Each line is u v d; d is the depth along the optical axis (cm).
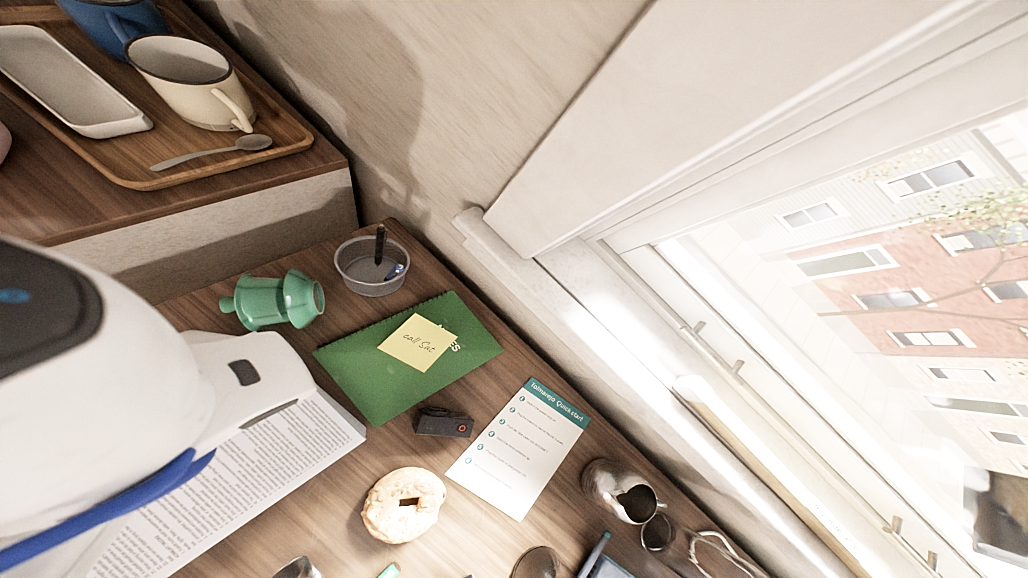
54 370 6.2
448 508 38.7
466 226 31.7
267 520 32.3
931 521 34.7
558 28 16.1
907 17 8.7
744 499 33.8
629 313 35.8
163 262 43.4
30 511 8.2
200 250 45.4
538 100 19.9
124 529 26.7
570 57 16.8
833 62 10.1
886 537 39.2
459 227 32.1
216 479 29.8
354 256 42.0
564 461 46.1
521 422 45.4
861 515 39.4
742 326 33.2
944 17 9.2
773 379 34.1
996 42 12.4
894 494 34.7
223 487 29.8
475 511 39.7
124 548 26.4
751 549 55.8
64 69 33.8
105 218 31.7
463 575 37.0
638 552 45.8
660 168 16.3
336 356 38.5
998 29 12.2
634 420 48.5
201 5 44.3
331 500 34.7
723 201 24.3
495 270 39.4
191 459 13.7
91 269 8.1
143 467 11.9
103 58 35.9
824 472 38.1
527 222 27.3
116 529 17.9
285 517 32.9
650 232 30.9
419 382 41.1
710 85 12.5
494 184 29.1
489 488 40.9
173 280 48.9
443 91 24.9
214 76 36.8
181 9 41.9
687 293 33.4
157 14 34.0
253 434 31.8
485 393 45.0
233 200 39.4
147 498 11.9
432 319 44.5
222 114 35.5
